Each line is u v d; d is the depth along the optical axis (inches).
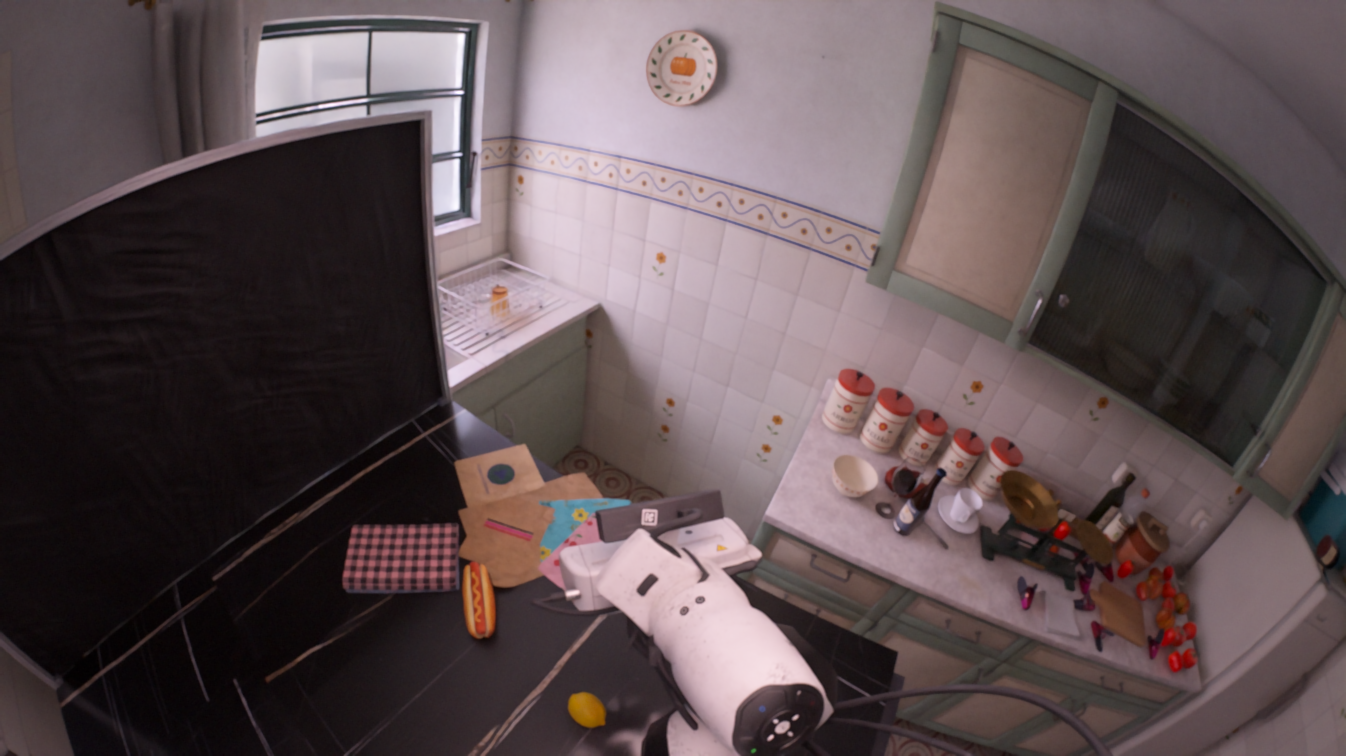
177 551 21.09
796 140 48.94
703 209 58.91
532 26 58.14
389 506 34.53
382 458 38.66
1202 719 17.57
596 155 63.28
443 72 55.36
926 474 50.71
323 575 27.40
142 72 17.76
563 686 25.61
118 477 15.83
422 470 38.67
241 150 18.74
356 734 18.78
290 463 31.36
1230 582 23.56
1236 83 14.40
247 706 16.71
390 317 36.88
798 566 45.61
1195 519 33.00
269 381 27.61
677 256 64.07
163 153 22.81
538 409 72.43
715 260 61.34
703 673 10.34
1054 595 34.74
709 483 80.05
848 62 41.59
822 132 46.96
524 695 24.51
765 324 61.62
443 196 66.88
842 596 44.28
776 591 49.14
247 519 27.78
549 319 67.77
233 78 26.48
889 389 52.92
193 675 16.06
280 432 29.75
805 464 49.80
